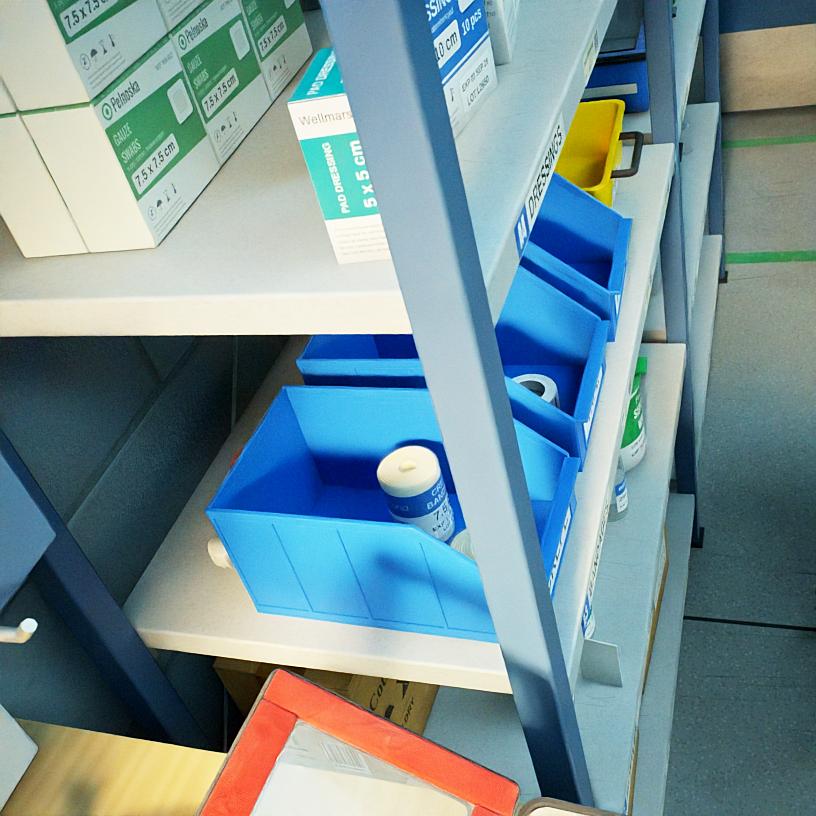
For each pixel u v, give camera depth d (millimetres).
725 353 2188
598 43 742
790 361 2119
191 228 600
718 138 2161
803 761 1431
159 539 942
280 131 693
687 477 1677
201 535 885
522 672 631
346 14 363
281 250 551
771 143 2888
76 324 574
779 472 1878
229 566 837
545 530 717
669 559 1598
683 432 1611
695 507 1721
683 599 1534
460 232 428
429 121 388
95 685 857
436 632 736
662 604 1532
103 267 585
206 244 578
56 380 803
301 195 602
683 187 1853
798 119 2968
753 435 1970
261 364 1122
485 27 640
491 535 546
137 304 548
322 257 534
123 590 892
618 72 1327
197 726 898
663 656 1459
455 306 442
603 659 1030
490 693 1082
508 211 529
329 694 512
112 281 568
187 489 986
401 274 439
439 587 697
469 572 674
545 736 678
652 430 1353
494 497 523
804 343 2156
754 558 1733
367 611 745
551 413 803
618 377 929
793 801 1389
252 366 1103
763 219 2580
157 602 831
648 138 1319
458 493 530
